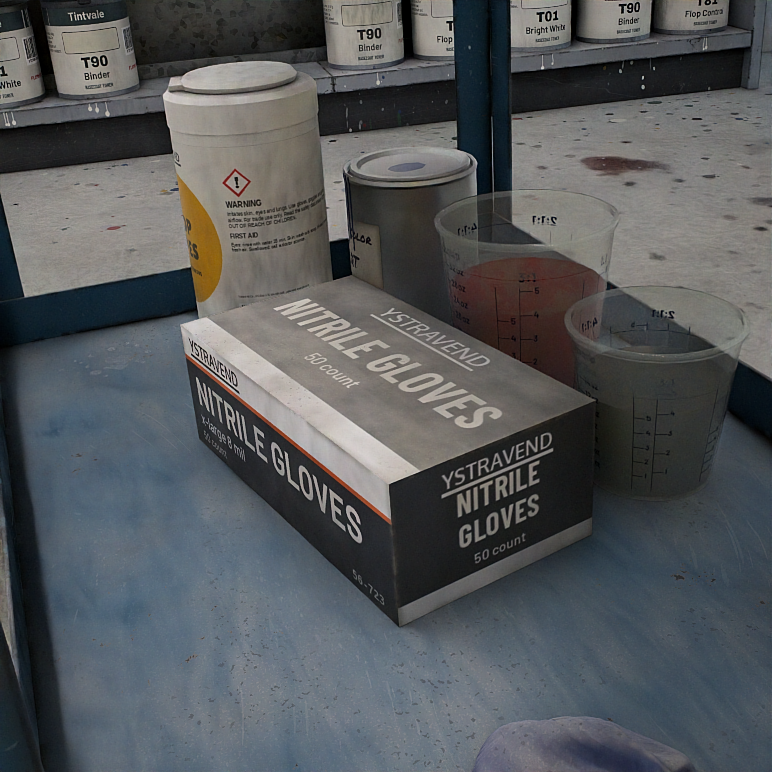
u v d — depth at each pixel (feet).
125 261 5.422
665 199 5.769
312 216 2.540
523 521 1.809
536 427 1.744
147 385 2.603
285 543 1.965
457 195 2.660
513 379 1.892
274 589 1.844
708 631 1.676
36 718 1.598
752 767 1.429
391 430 1.753
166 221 5.989
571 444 1.807
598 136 7.071
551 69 7.730
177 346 2.803
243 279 2.525
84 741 1.550
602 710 1.539
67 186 6.795
